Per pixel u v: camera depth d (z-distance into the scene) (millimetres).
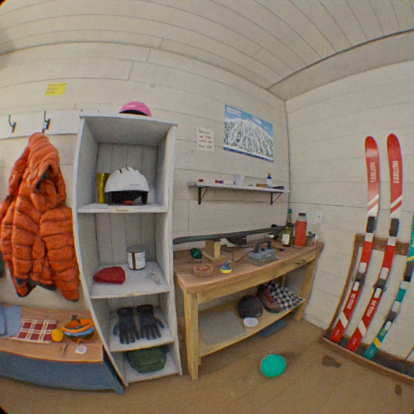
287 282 1516
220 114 1121
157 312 906
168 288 659
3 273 411
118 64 726
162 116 926
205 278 671
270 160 1392
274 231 1143
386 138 664
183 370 761
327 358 691
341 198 1060
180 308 1077
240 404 484
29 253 460
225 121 1142
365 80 674
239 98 1195
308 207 1354
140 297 913
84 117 443
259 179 1340
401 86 421
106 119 497
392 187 640
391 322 446
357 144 891
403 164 576
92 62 635
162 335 705
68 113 625
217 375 730
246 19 559
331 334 856
